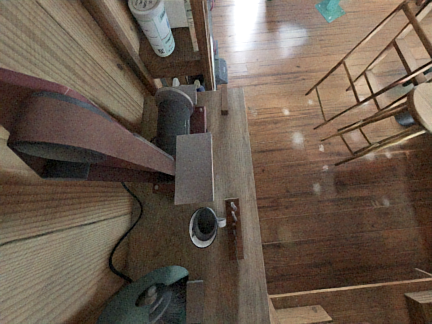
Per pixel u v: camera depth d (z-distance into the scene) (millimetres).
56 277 214
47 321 201
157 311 211
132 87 433
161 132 292
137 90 459
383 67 1489
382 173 1194
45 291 201
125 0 417
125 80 402
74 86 258
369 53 1542
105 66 332
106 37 341
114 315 191
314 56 1546
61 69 238
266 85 1454
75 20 267
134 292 234
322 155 1245
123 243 357
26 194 187
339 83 1445
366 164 1217
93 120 84
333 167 1215
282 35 1636
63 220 228
